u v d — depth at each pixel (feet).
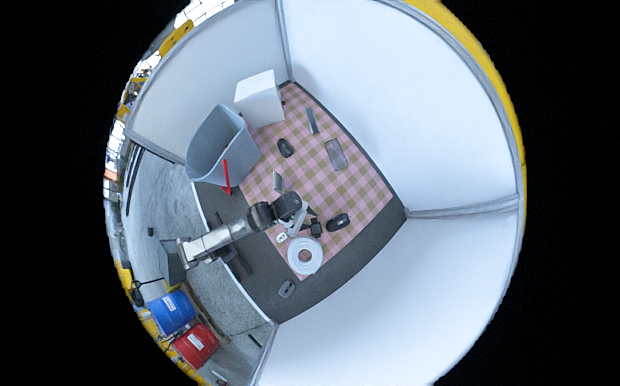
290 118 2.379
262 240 2.026
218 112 1.619
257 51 1.490
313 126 2.267
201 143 1.641
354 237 2.037
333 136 2.311
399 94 0.991
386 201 2.124
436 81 0.536
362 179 2.185
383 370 0.278
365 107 1.571
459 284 0.412
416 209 1.811
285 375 0.520
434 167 1.107
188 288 3.466
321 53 1.377
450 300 0.391
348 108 1.893
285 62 2.090
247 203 2.122
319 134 2.317
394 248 1.723
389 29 0.491
